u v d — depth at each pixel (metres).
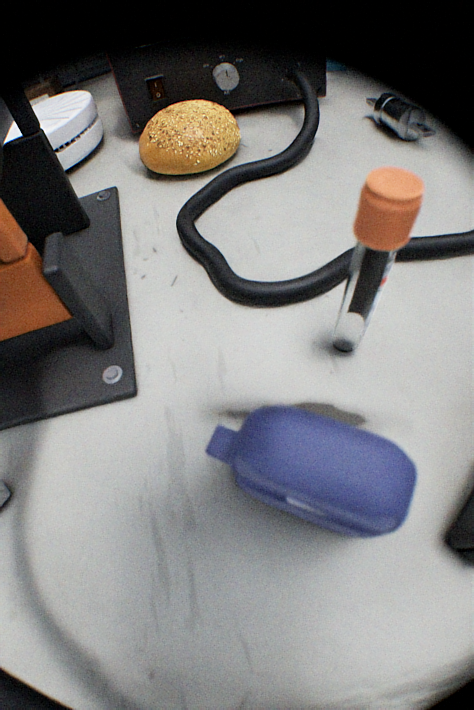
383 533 0.087
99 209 0.221
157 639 0.119
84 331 0.177
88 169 0.260
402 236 0.088
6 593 0.135
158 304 0.183
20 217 0.196
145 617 0.123
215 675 0.111
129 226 0.216
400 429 0.133
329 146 0.218
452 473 0.123
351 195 0.193
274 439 0.090
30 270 0.125
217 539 0.130
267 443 0.090
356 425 0.137
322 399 0.145
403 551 0.116
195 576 0.126
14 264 0.121
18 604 0.132
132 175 0.242
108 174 0.250
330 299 0.164
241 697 0.107
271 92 0.237
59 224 0.207
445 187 0.184
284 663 0.109
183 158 0.210
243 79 0.226
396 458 0.083
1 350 0.184
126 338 0.170
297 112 0.245
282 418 0.092
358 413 0.139
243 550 0.127
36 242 0.215
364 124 0.225
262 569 0.123
